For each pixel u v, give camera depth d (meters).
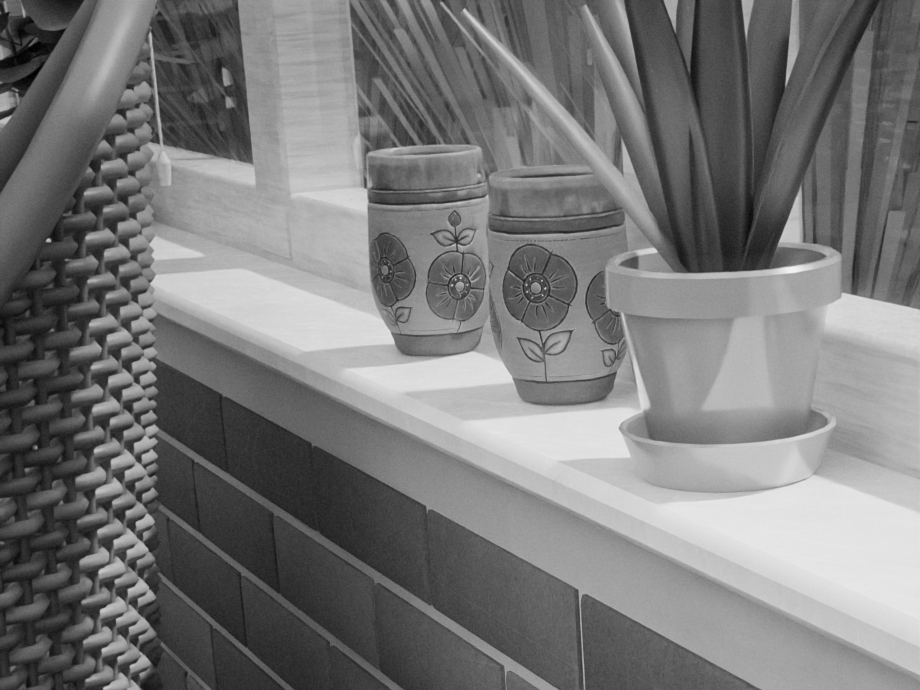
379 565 1.435
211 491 1.799
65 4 2.061
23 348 1.180
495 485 1.237
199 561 1.880
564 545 1.163
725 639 1.011
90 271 1.226
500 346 1.221
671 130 0.980
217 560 1.827
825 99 0.974
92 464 1.269
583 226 1.182
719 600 1.010
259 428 1.635
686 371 0.998
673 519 0.981
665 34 0.947
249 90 1.872
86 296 1.236
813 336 1.008
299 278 1.773
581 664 1.170
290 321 1.561
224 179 2.009
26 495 1.219
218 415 1.737
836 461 1.066
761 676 0.986
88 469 1.267
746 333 0.985
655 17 0.944
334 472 1.489
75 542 1.263
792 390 1.010
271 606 1.697
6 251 1.149
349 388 1.348
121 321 1.293
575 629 1.163
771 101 1.011
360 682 1.522
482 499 1.259
